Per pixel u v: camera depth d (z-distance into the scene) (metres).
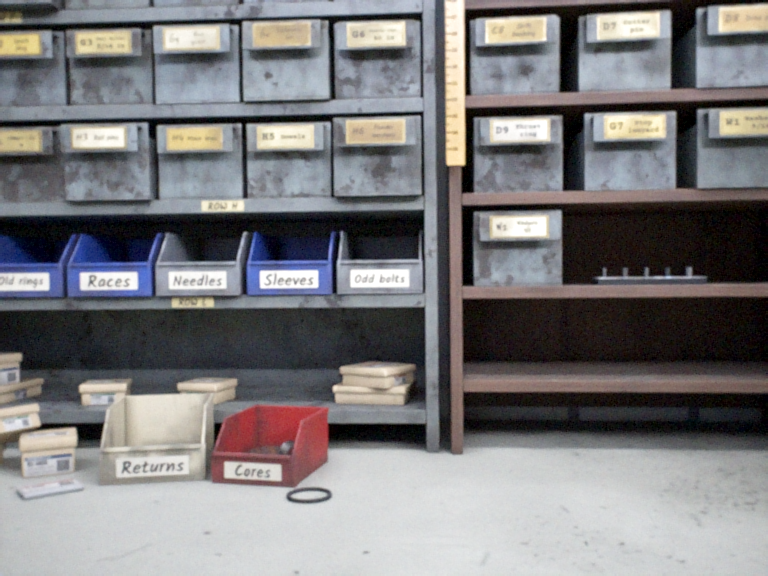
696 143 1.181
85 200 1.247
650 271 1.455
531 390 1.206
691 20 1.273
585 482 1.050
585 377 1.233
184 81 1.243
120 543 0.831
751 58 1.169
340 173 1.208
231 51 1.237
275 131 1.217
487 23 1.183
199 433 1.232
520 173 1.208
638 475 1.085
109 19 1.252
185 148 1.226
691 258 1.449
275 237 1.437
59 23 1.260
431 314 1.222
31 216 1.292
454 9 1.174
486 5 1.200
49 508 0.961
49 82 1.269
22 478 1.106
